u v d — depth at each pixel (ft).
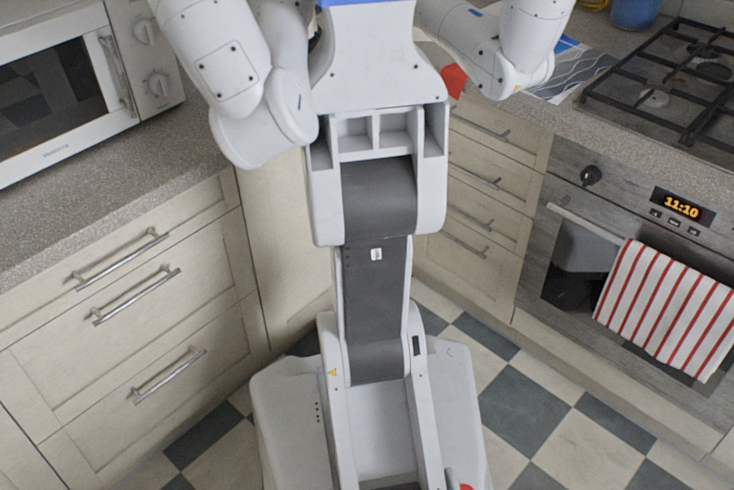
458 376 4.852
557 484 5.500
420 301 7.008
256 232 4.895
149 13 3.873
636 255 4.233
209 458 5.698
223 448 5.766
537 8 2.595
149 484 5.528
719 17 5.125
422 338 3.919
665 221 4.196
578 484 5.498
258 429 4.741
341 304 3.594
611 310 4.645
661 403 5.237
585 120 4.270
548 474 5.565
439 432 4.516
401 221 2.967
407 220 2.969
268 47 2.335
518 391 6.172
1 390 3.816
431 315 6.864
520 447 5.751
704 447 5.157
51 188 3.792
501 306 6.058
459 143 5.288
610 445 5.758
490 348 6.543
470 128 5.108
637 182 4.189
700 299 4.045
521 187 5.093
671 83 4.569
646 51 4.916
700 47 4.671
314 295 6.059
